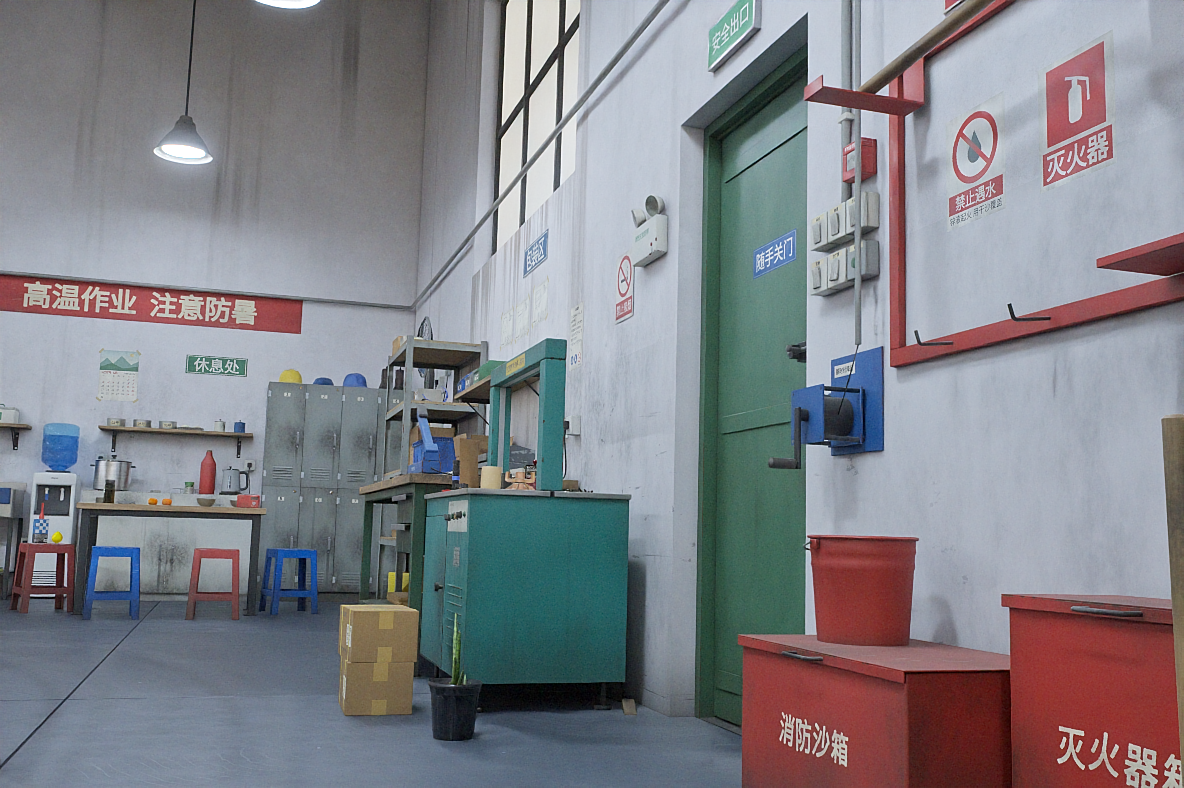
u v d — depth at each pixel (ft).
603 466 15.271
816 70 10.111
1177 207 6.058
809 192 10.092
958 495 7.733
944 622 7.794
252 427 31.420
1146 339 6.208
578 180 17.351
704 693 12.454
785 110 11.681
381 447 30.958
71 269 30.414
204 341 31.272
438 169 30.801
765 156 12.071
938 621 7.860
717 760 10.125
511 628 12.520
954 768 6.039
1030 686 5.736
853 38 9.511
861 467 8.958
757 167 12.247
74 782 8.583
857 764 6.402
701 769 9.712
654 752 10.417
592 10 17.203
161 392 30.783
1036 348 7.066
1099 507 6.465
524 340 20.054
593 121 16.773
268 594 25.713
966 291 7.792
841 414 8.953
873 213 8.916
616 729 11.595
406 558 31.910
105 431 30.241
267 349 31.773
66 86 30.877
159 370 30.828
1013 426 7.229
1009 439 7.258
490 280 23.214
